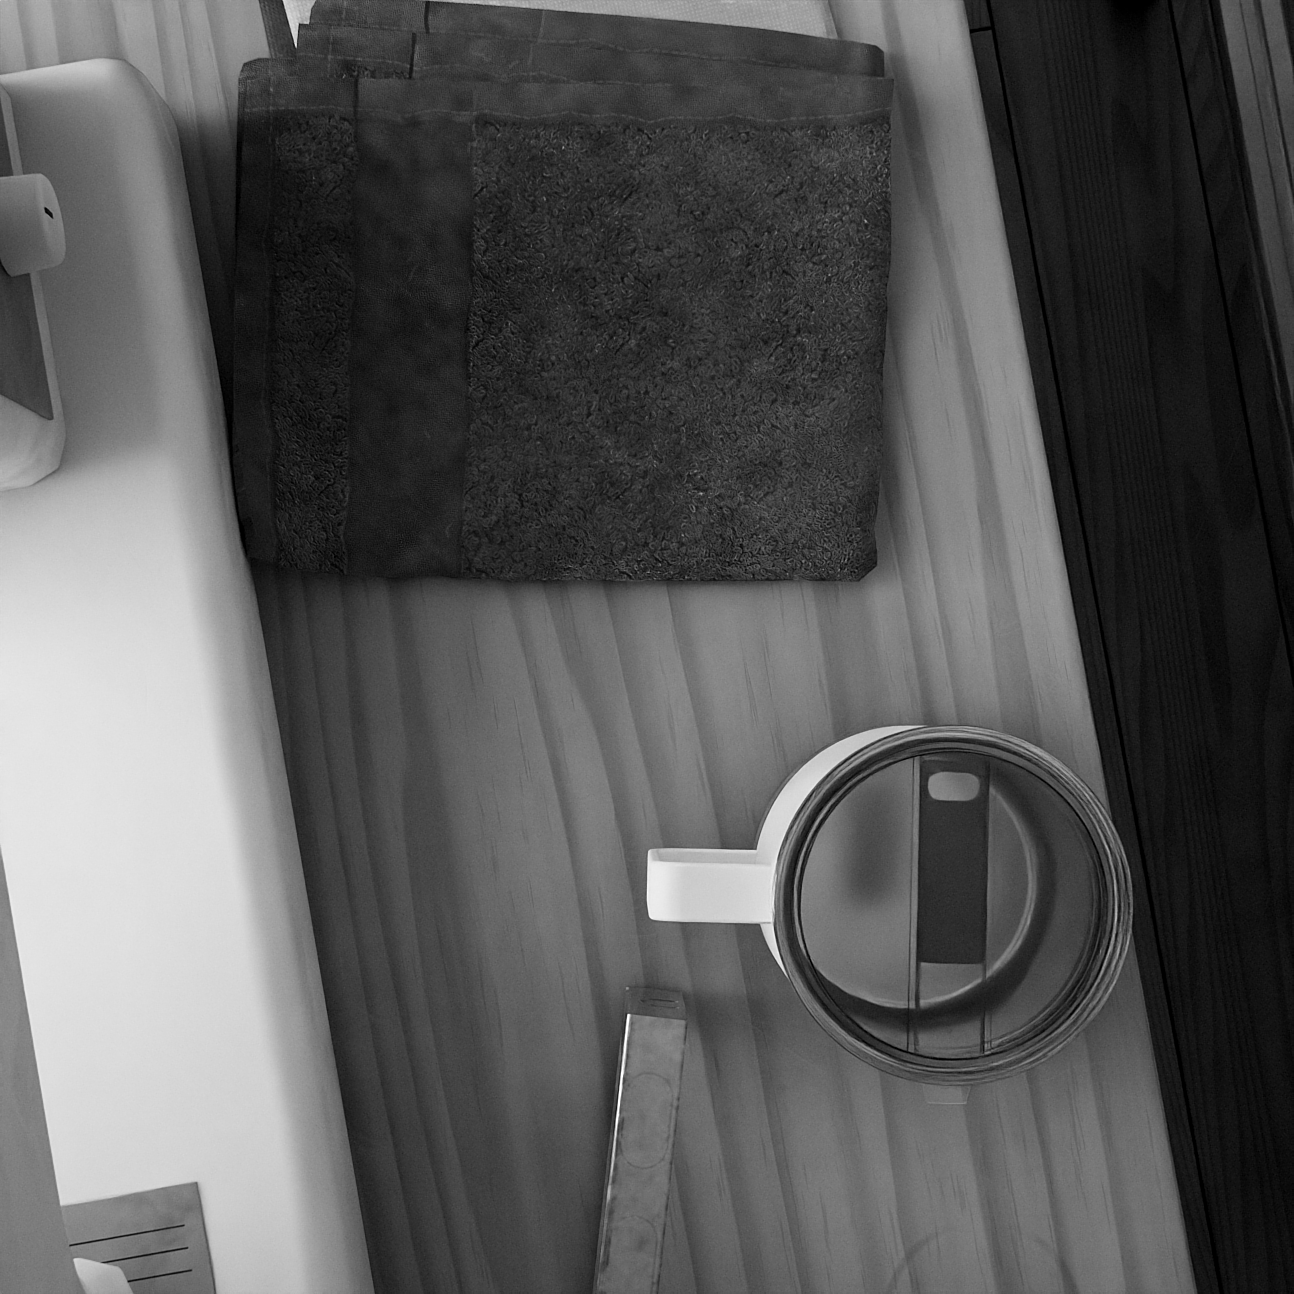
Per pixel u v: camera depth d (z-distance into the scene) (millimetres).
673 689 741
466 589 742
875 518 727
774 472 726
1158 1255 736
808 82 733
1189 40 1496
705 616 742
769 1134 737
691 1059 737
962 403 744
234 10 747
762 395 727
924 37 748
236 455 717
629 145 729
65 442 677
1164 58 1496
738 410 727
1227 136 1301
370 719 740
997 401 744
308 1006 686
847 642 742
